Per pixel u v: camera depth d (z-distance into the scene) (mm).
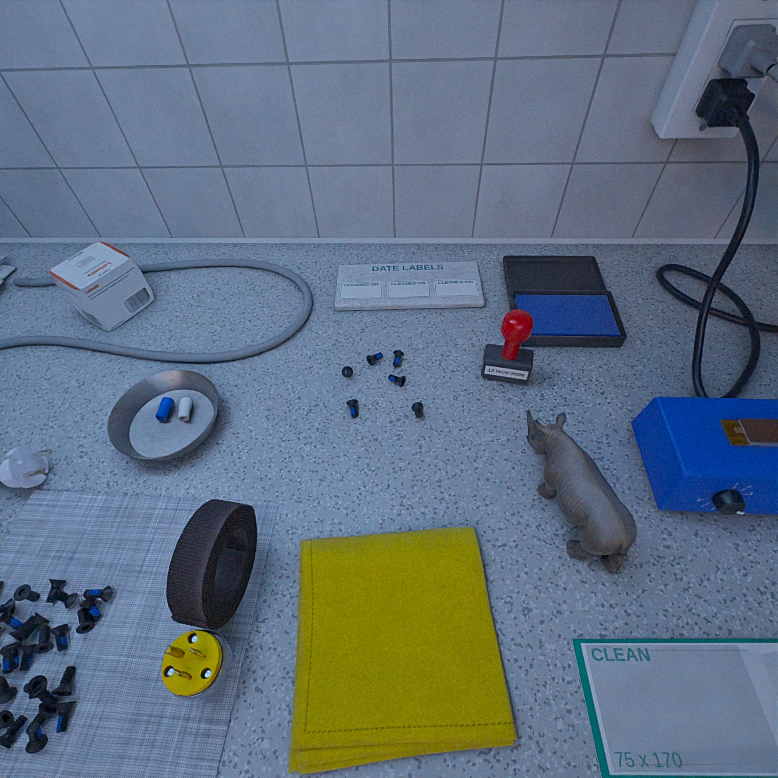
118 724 295
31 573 355
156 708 300
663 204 537
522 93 453
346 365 473
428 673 301
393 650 311
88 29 431
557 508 373
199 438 404
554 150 495
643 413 387
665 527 360
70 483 403
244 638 322
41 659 319
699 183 515
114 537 370
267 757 283
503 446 409
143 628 329
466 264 552
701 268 543
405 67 441
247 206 569
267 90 464
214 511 300
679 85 413
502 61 433
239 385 462
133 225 601
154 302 543
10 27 433
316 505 382
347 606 327
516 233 579
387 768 278
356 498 384
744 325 483
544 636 318
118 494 393
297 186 545
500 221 567
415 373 463
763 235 562
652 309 505
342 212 569
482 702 290
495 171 517
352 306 516
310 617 323
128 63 452
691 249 565
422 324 505
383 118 479
